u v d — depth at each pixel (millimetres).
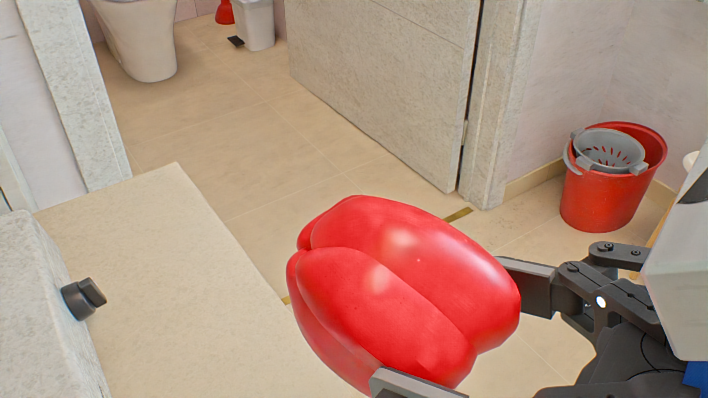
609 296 217
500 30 1639
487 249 1885
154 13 2423
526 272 249
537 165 2064
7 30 919
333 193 2096
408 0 1837
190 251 624
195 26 3130
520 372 1548
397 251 216
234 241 635
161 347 534
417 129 2063
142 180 715
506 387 1515
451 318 221
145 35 2504
